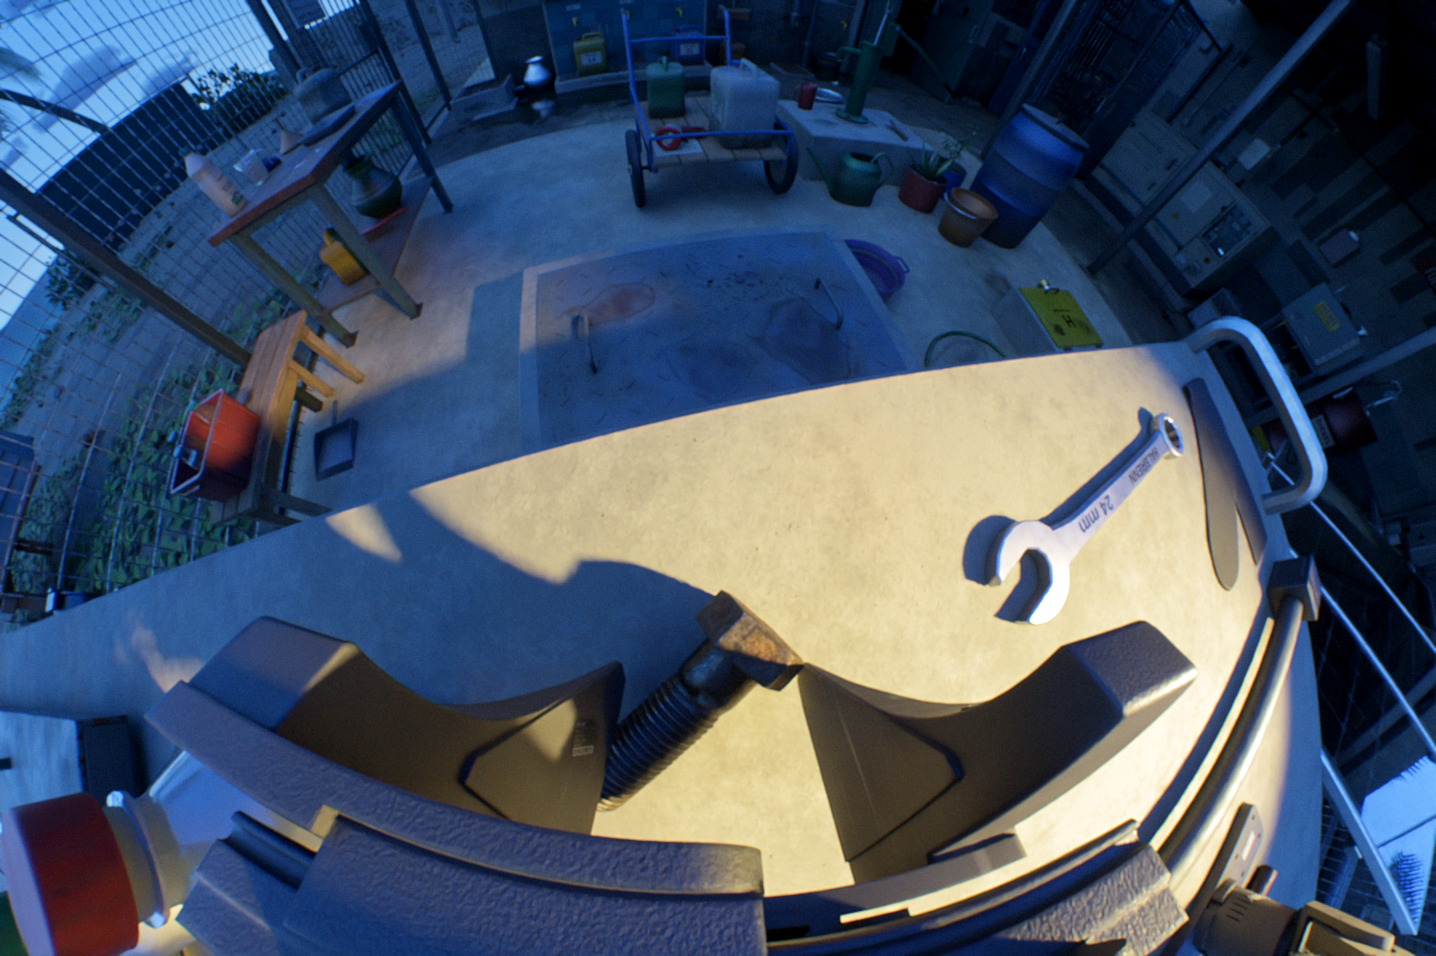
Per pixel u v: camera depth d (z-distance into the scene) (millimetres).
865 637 144
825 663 140
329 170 639
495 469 152
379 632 121
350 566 128
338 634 117
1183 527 181
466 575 136
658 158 1261
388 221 1112
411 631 124
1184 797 114
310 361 1049
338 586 124
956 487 170
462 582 135
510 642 130
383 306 1295
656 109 1366
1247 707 118
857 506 162
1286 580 157
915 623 147
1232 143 1205
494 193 1605
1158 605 159
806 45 2507
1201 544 178
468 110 1995
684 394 751
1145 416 209
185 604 95
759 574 149
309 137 582
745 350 798
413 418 1134
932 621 148
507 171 1693
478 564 138
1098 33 3339
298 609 116
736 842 112
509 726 51
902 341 860
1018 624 150
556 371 745
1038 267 1812
